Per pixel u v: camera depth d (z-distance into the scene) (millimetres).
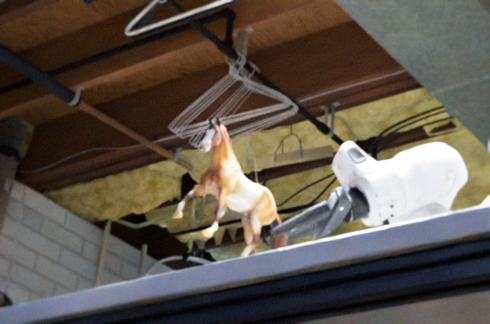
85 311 1150
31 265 4348
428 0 2904
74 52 3912
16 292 4257
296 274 1024
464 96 3287
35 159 4474
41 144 4492
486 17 2951
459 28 2999
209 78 4076
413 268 962
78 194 4511
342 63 3726
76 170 4381
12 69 4090
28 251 4352
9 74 4088
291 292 1028
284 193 4399
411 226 961
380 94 3737
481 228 920
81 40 3918
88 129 4359
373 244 976
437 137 3915
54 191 4532
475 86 3237
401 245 959
